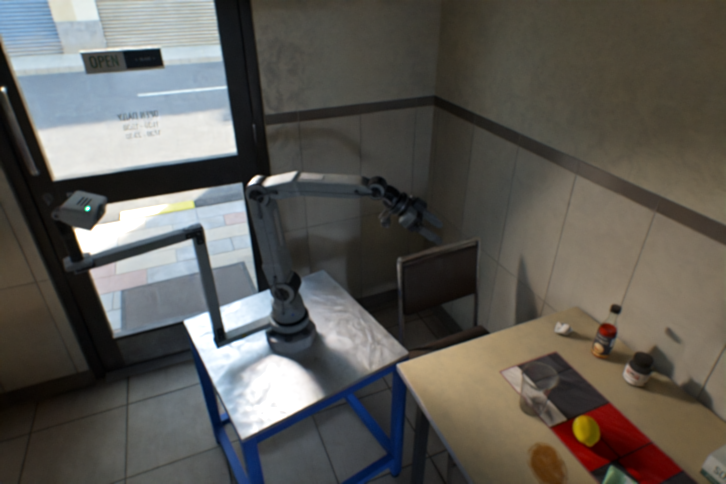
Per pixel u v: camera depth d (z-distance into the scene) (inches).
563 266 66.85
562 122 61.62
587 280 63.16
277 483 73.49
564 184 63.50
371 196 49.52
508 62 68.87
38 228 74.53
